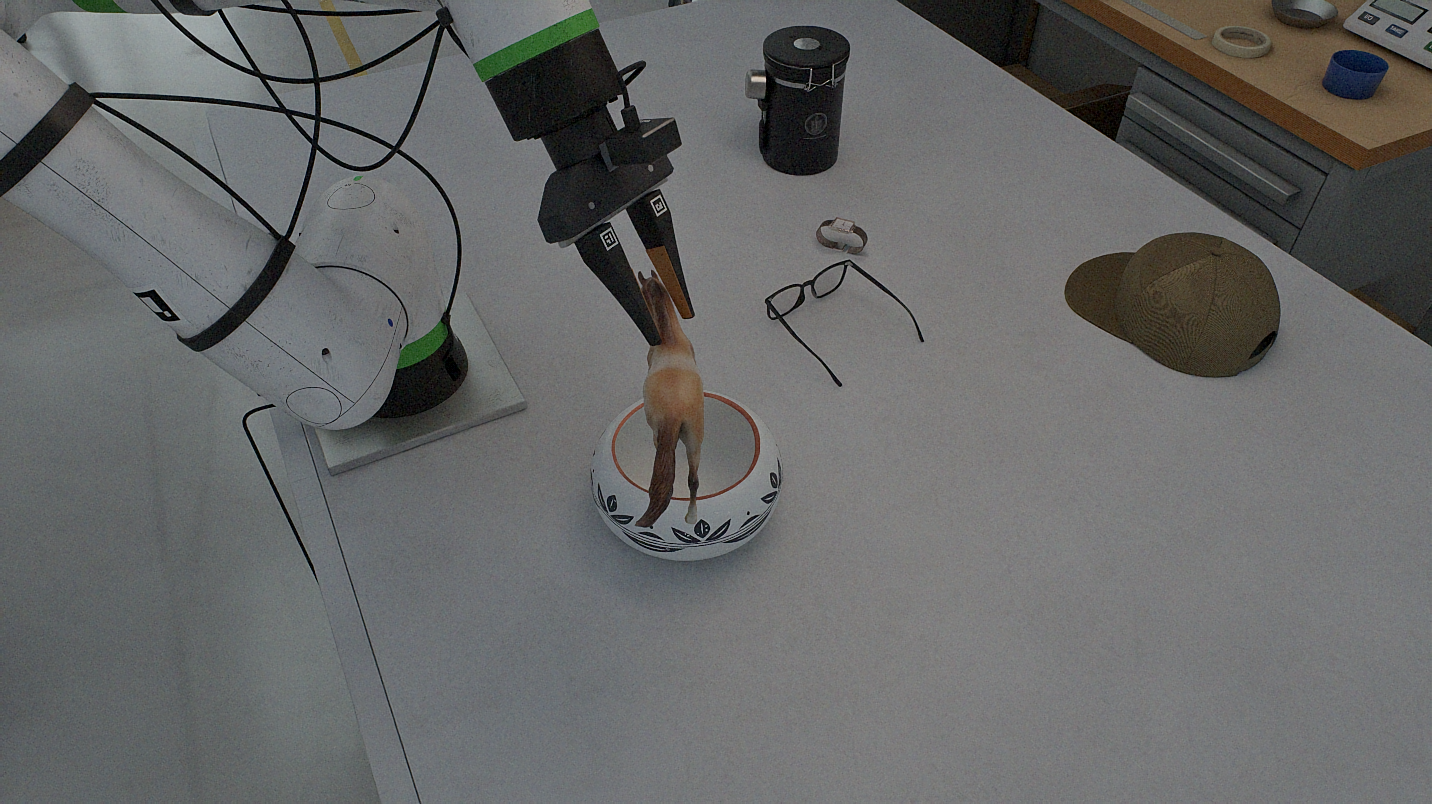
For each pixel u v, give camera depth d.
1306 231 1.794
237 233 0.866
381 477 1.132
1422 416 1.191
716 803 0.866
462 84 1.789
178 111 3.560
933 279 1.382
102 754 1.857
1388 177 1.820
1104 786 0.874
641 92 1.764
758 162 1.599
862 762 0.891
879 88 1.769
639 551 1.057
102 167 0.791
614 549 1.059
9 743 1.874
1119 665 0.958
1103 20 2.056
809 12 1.993
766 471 1.016
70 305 2.791
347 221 1.026
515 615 1.002
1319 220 1.764
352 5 4.184
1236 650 0.969
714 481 1.115
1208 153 1.892
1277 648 0.970
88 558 2.175
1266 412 1.197
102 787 1.813
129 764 1.843
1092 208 1.502
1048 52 3.358
